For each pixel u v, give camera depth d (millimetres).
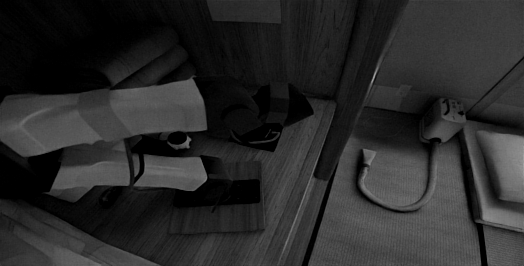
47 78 615
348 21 495
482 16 972
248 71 747
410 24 1129
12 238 205
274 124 305
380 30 470
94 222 486
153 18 660
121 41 568
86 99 194
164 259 423
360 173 1316
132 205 512
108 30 657
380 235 1089
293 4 499
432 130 1355
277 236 442
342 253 1044
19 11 499
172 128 241
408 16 1097
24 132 172
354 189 1283
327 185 1314
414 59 1299
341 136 879
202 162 397
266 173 553
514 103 1308
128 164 286
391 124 1634
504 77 1183
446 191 1225
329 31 532
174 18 637
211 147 626
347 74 607
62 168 226
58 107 184
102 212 503
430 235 1065
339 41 548
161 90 225
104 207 503
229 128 269
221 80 259
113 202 512
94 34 695
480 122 1493
